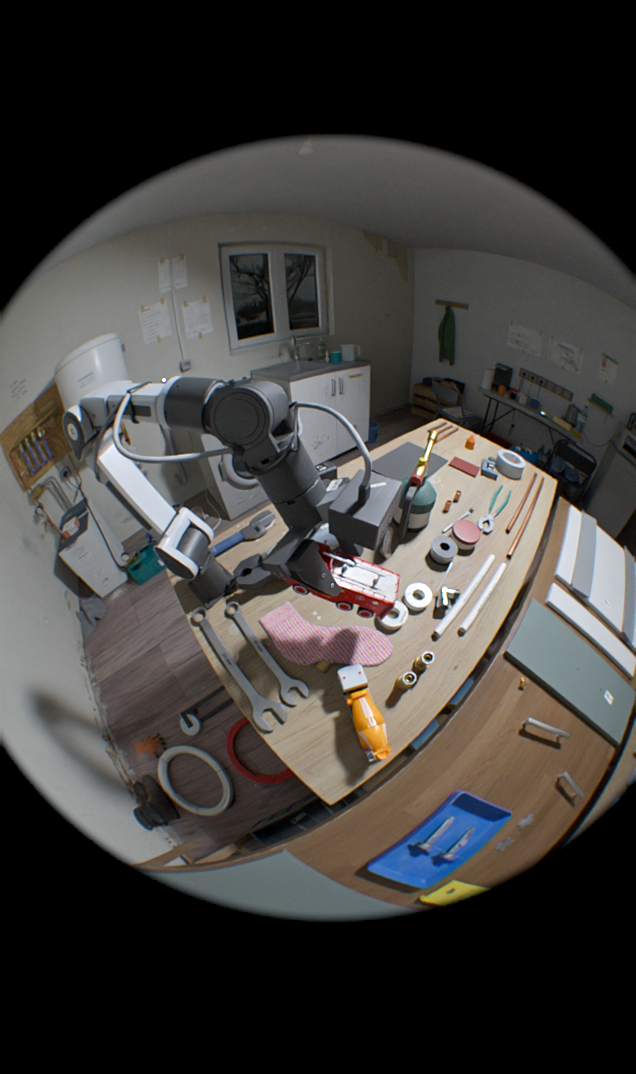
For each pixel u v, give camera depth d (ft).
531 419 7.172
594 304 2.099
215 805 1.871
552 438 6.147
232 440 0.690
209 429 0.741
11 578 1.790
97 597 4.458
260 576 1.538
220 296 3.976
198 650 3.900
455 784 0.841
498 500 2.160
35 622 2.128
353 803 0.882
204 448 4.600
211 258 3.011
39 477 2.990
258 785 2.293
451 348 7.747
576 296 2.504
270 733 1.008
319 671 1.264
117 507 5.247
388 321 7.670
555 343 4.560
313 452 6.683
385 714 1.073
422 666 1.186
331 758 0.914
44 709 1.122
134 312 2.853
